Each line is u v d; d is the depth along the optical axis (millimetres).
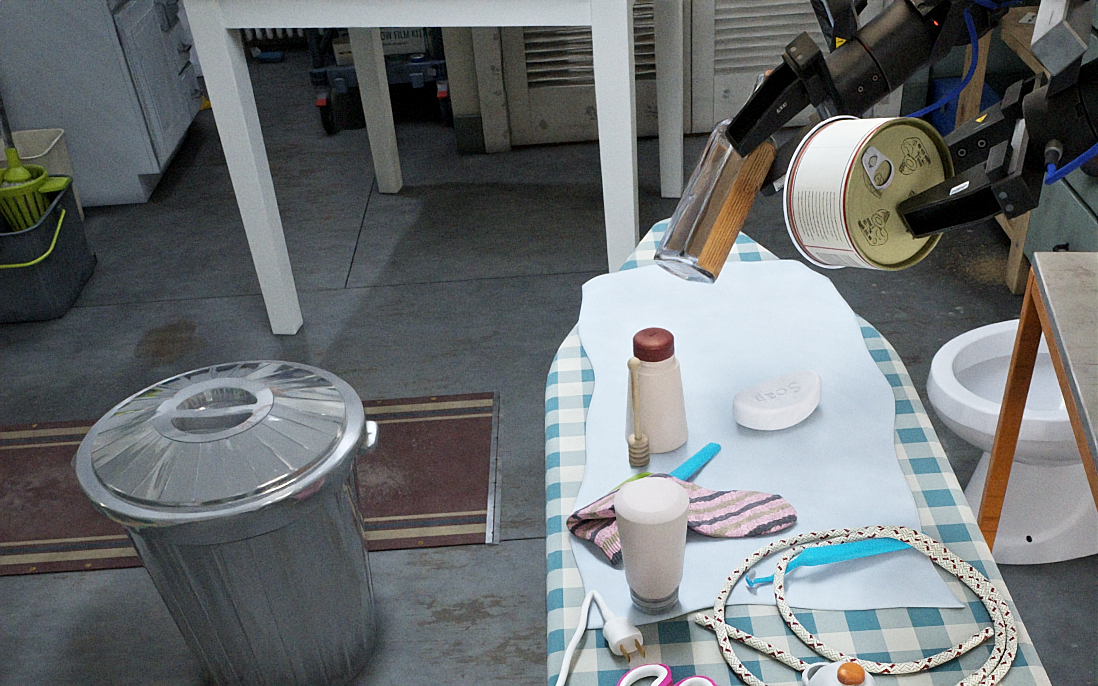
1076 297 1220
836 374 1180
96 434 1901
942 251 3298
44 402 2943
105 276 3473
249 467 1763
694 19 3799
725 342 1241
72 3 3465
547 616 943
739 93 3964
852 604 921
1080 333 1165
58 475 2685
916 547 957
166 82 3866
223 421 1855
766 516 995
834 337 1236
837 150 800
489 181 3857
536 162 3959
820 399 1147
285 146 4202
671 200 3663
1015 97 802
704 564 969
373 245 3534
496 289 3273
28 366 3087
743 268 1365
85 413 2892
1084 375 1107
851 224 802
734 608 928
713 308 1298
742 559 970
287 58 4987
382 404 2840
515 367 2946
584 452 1102
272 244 2961
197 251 3570
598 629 918
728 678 870
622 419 1140
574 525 1003
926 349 2903
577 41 3850
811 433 1104
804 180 822
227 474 1752
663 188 3661
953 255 3276
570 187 3783
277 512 1750
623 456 1092
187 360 3064
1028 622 2155
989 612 902
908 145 805
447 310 3195
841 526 997
